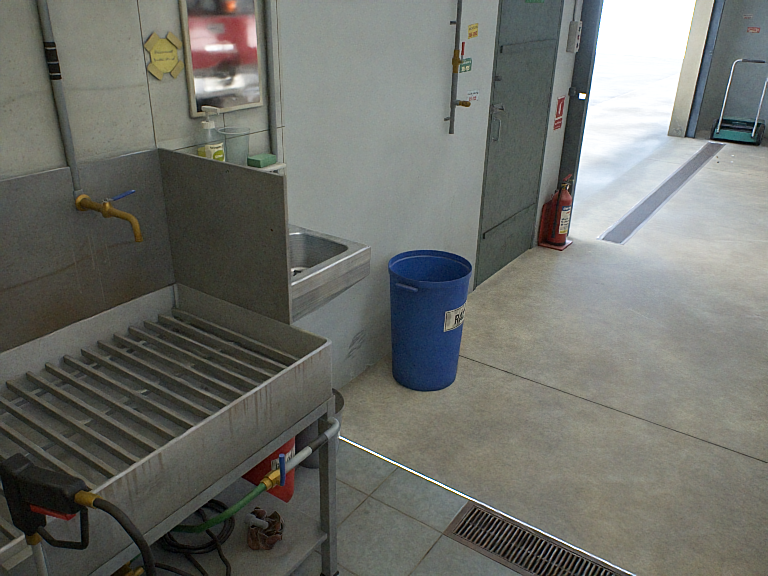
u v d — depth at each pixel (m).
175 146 1.822
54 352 1.651
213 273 1.805
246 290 1.749
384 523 2.178
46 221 1.550
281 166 2.052
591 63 4.216
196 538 1.856
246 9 1.884
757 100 8.153
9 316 1.535
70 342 1.681
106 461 1.440
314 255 2.186
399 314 2.774
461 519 2.203
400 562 2.032
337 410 2.474
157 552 1.807
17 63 1.421
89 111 1.586
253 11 1.907
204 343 1.920
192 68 1.784
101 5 1.542
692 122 8.086
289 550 1.824
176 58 1.747
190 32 1.748
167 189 1.794
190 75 1.785
